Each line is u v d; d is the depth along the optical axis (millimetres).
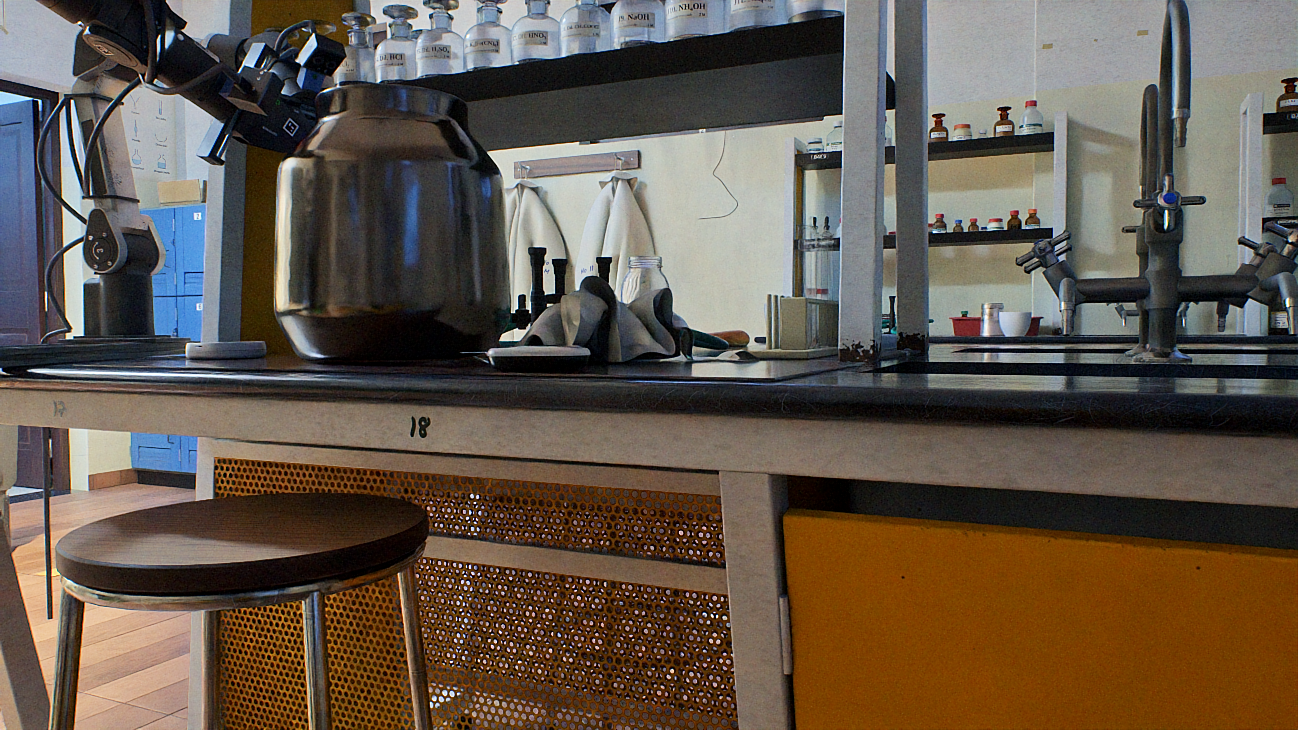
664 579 1059
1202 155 3234
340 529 871
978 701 610
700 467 648
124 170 1342
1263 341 2653
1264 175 3159
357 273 889
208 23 5278
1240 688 539
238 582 747
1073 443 545
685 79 1122
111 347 1178
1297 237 879
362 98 927
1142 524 659
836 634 642
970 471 571
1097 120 3315
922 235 1267
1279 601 520
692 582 1044
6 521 3459
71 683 799
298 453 1293
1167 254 933
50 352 1033
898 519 613
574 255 4318
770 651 661
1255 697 537
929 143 3401
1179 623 545
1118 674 567
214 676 1034
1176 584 541
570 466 1106
